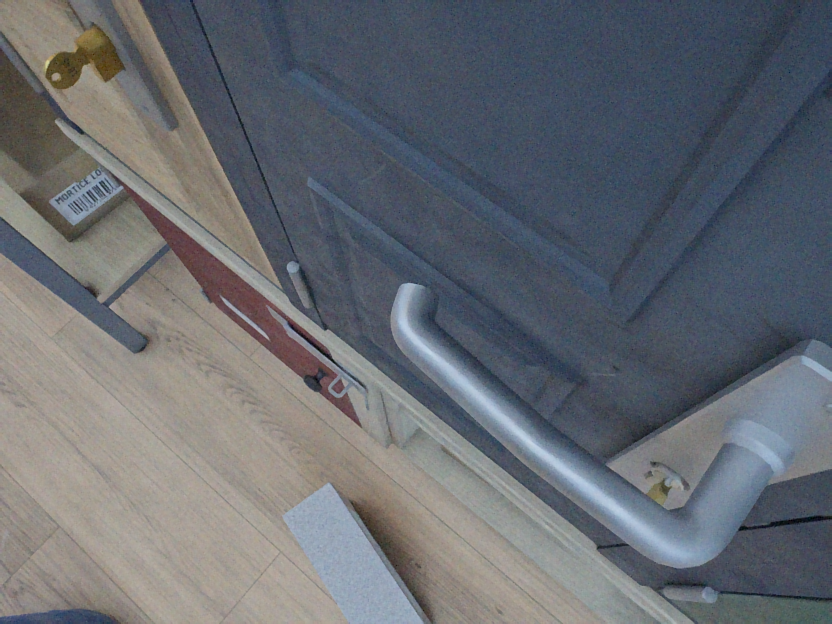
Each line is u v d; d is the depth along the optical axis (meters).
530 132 0.194
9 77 1.167
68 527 1.298
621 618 1.144
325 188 0.360
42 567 1.272
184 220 0.746
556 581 1.259
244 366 1.415
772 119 0.135
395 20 0.196
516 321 0.322
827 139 0.136
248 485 1.326
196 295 1.475
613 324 0.258
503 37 0.171
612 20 0.144
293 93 0.294
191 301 1.470
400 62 0.211
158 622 1.236
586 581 1.166
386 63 0.217
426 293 0.249
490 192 0.242
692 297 0.210
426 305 0.248
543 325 0.304
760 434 0.224
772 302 0.186
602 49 0.152
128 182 0.774
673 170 0.171
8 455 1.349
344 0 0.206
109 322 1.271
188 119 0.435
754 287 0.186
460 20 0.177
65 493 1.322
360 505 1.311
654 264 0.201
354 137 0.286
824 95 0.129
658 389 0.275
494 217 0.249
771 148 0.144
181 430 1.366
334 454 1.347
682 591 0.487
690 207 0.171
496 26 0.170
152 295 1.476
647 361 0.263
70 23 0.432
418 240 0.327
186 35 0.326
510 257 0.274
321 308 0.617
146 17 0.344
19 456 1.348
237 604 1.247
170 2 0.308
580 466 0.221
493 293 0.315
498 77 0.185
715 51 0.137
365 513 1.305
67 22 0.433
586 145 0.182
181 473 1.335
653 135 0.165
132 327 1.348
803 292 0.175
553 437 0.225
